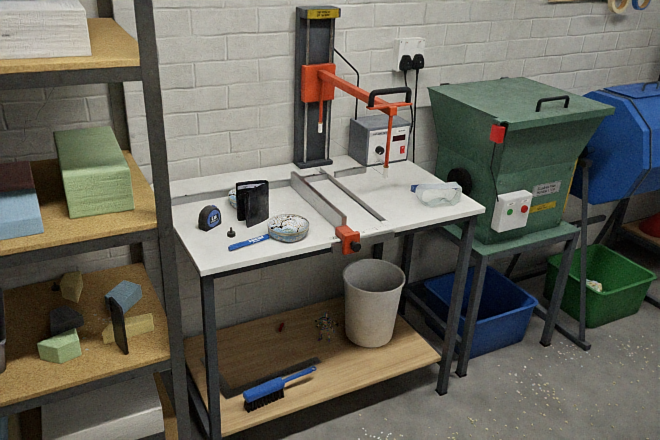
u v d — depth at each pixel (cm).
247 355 232.7
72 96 186.2
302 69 210.3
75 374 166.2
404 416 231.9
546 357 267.1
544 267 329.7
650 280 287.2
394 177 223.1
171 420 209.8
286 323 251.6
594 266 320.6
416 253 289.1
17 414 198.5
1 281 201.0
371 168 230.0
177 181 211.4
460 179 232.8
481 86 241.7
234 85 209.1
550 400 243.5
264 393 206.6
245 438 219.1
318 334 246.0
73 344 169.7
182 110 204.3
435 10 234.4
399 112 247.6
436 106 237.3
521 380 253.0
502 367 259.7
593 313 282.4
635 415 238.7
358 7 218.4
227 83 207.6
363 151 228.7
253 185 183.8
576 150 231.1
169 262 160.8
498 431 227.5
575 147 229.5
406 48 230.7
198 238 176.0
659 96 252.0
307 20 202.7
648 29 296.8
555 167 231.5
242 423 202.3
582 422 233.8
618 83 304.0
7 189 163.5
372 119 232.8
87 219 154.4
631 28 290.8
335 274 270.2
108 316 189.6
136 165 187.1
